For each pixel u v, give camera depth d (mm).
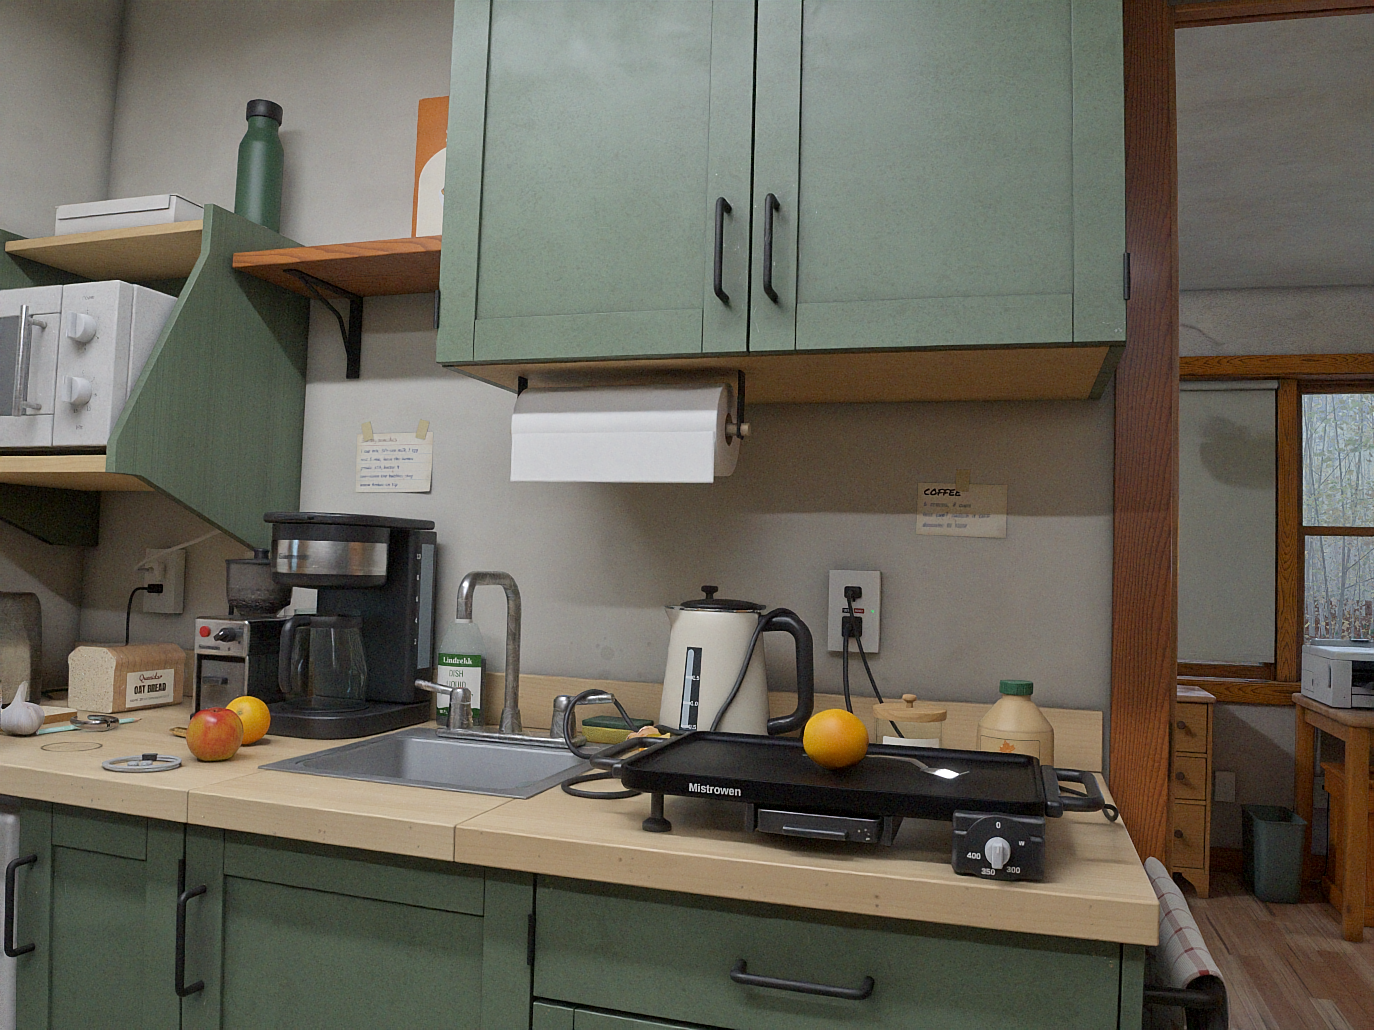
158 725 1570
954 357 1219
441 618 1766
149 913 1193
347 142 1879
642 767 1095
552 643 1702
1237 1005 2818
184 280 1949
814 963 961
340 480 1842
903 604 1538
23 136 1858
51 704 1728
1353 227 3439
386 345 1828
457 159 1369
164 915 1186
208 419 1642
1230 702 4178
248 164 1797
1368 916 3468
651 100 1297
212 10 1995
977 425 1520
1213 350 4269
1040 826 904
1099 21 1135
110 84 2043
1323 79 2425
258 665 1619
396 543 1679
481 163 1359
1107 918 865
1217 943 3315
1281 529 4227
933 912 908
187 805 1155
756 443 1618
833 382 1409
